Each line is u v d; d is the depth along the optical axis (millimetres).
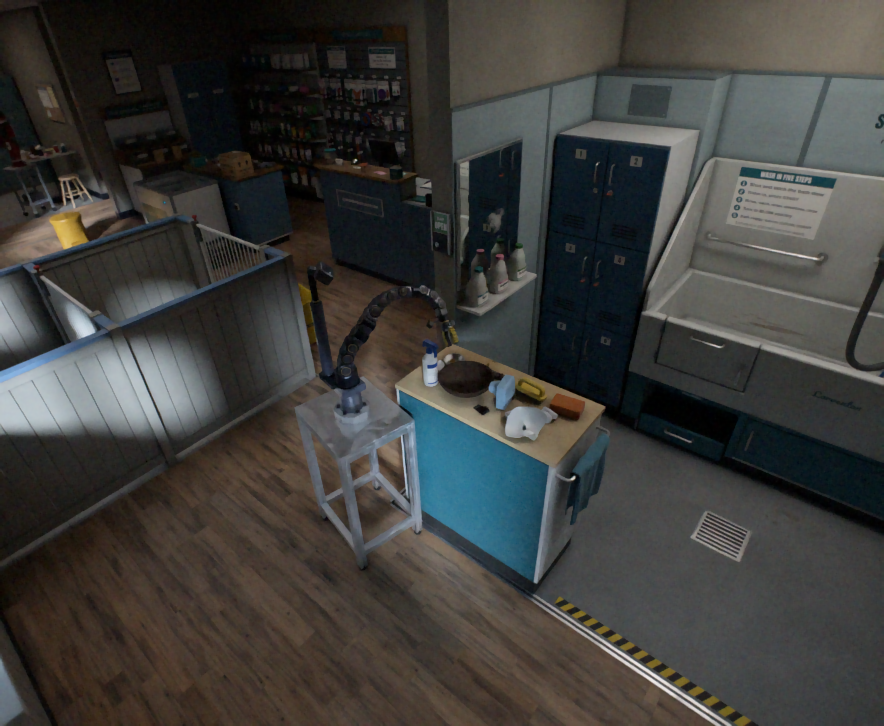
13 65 8508
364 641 2346
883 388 2342
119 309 4231
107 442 2971
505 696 2128
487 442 2186
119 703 2172
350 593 2546
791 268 3025
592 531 2771
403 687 2177
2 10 7549
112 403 2917
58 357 2603
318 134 7591
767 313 3181
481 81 2255
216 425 3509
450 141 2238
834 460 2636
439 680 2193
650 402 3368
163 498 3109
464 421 2231
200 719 2109
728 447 2998
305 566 2683
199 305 3117
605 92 3018
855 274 2833
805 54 2595
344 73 6744
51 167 8402
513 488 2212
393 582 2584
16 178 9262
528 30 2384
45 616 2512
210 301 3164
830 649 2206
